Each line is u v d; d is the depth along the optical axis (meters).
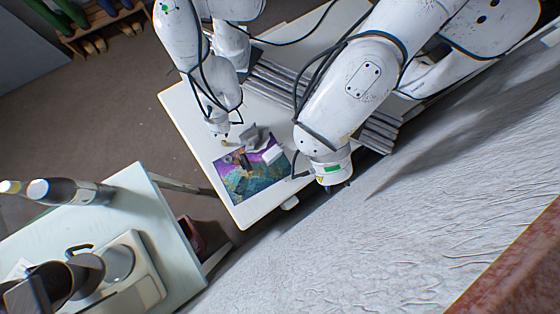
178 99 0.764
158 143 1.603
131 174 0.798
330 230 0.398
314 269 0.283
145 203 0.769
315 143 0.282
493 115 0.385
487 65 0.795
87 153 1.566
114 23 1.858
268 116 0.755
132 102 1.693
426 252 0.169
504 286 0.086
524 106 0.323
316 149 0.288
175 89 0.775
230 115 0.752
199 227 1.436
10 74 1.595
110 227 0.743
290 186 0.687
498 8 0.241
